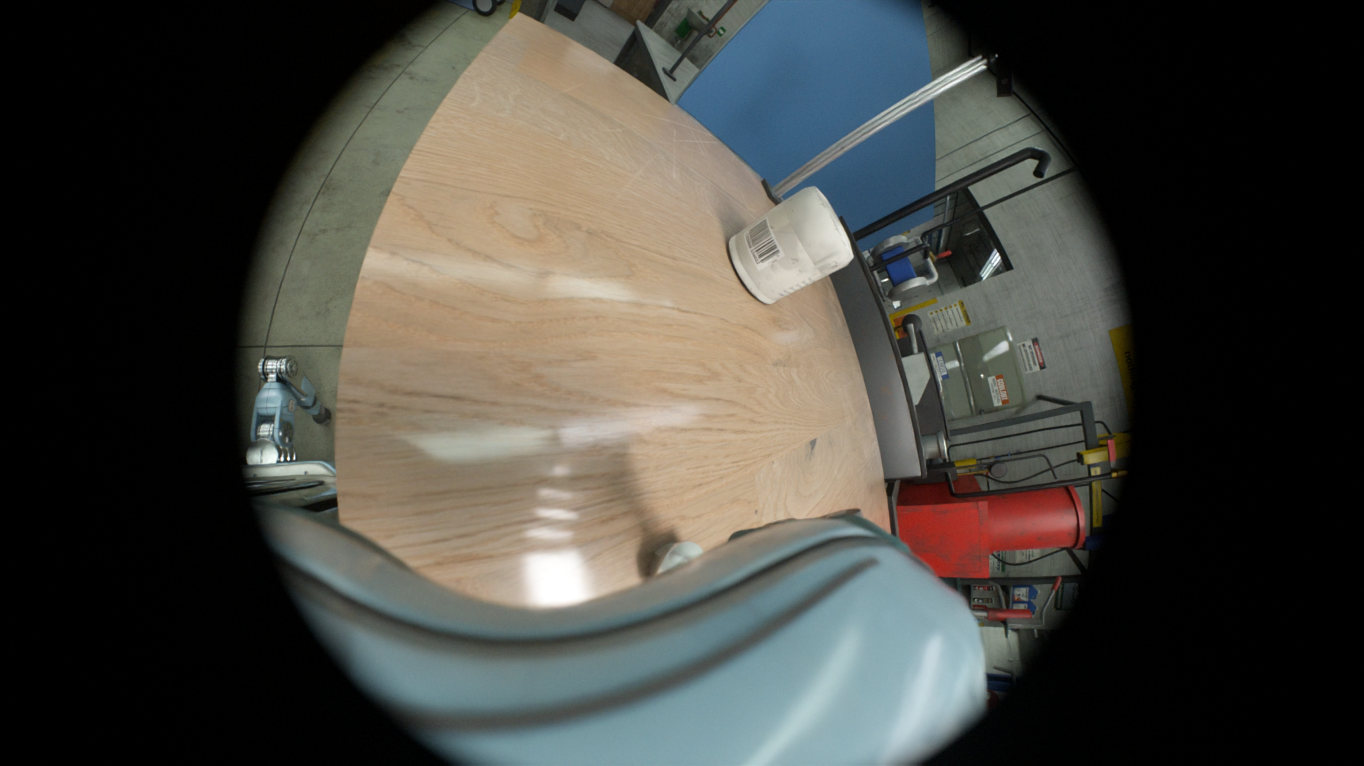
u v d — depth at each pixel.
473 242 0.096
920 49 0.390
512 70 0.126
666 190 0.217
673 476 0.141
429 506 0.066
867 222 1.381
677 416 0.155
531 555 0.084
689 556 0.116
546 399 0.107
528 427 0.098
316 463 0.240
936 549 0.626
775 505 0.200
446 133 0.090
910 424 0.642
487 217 0.103
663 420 0.147
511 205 0.113
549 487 0.097
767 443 0.214
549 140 0.138
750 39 0.445
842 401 0.411
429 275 0.081
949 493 0.672
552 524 0.093
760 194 0.441
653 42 0.807
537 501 0.092
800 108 0.671
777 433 0.229
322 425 0.371
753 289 0.257
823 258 0.206
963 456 2.042
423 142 0.081
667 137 0.257
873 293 0.709
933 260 0.825
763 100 0.643
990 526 0.522
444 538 0.066
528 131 0.128
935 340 2.269
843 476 0.334
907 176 0.977
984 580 1.270
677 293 0.185
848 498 0.332
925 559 0.648
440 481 0.071
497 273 0.103
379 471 0.058
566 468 0.105
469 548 0.070
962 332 2.047
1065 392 1.285
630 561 0.110
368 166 0.489
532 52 0.143
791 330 0.321
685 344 0.176
